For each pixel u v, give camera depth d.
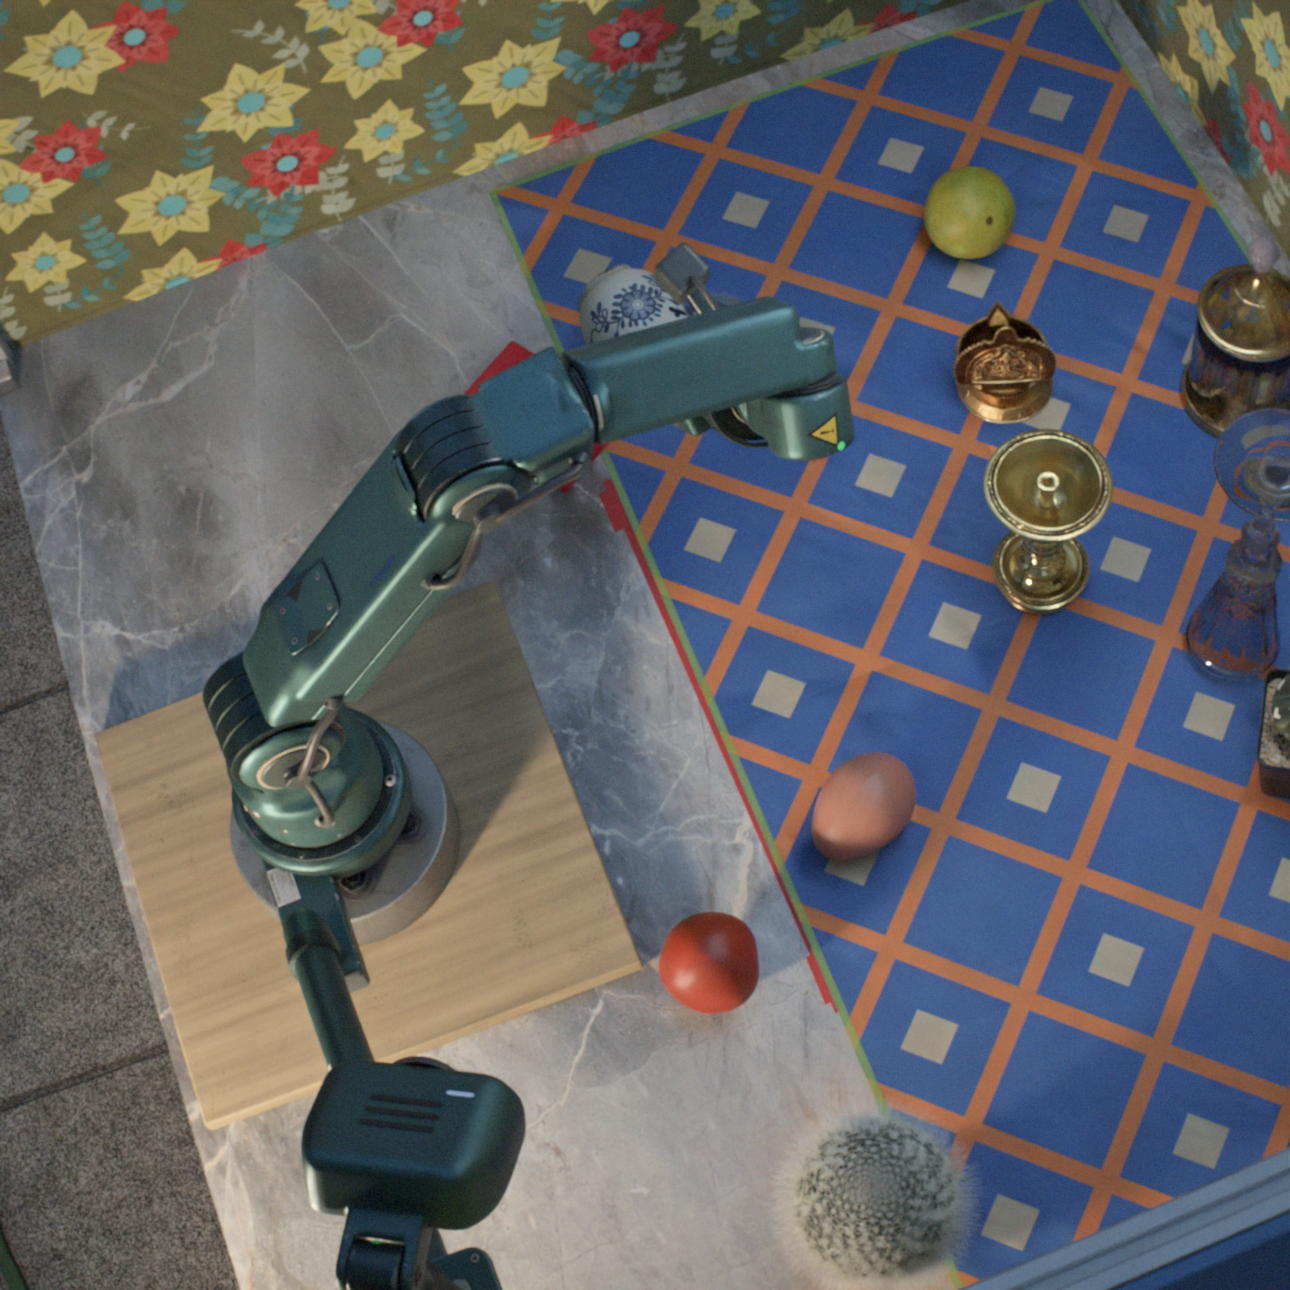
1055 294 1.632
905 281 1.652
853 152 1.712
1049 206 1.669
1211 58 1.616
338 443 1.647
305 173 1.679
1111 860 1.431
